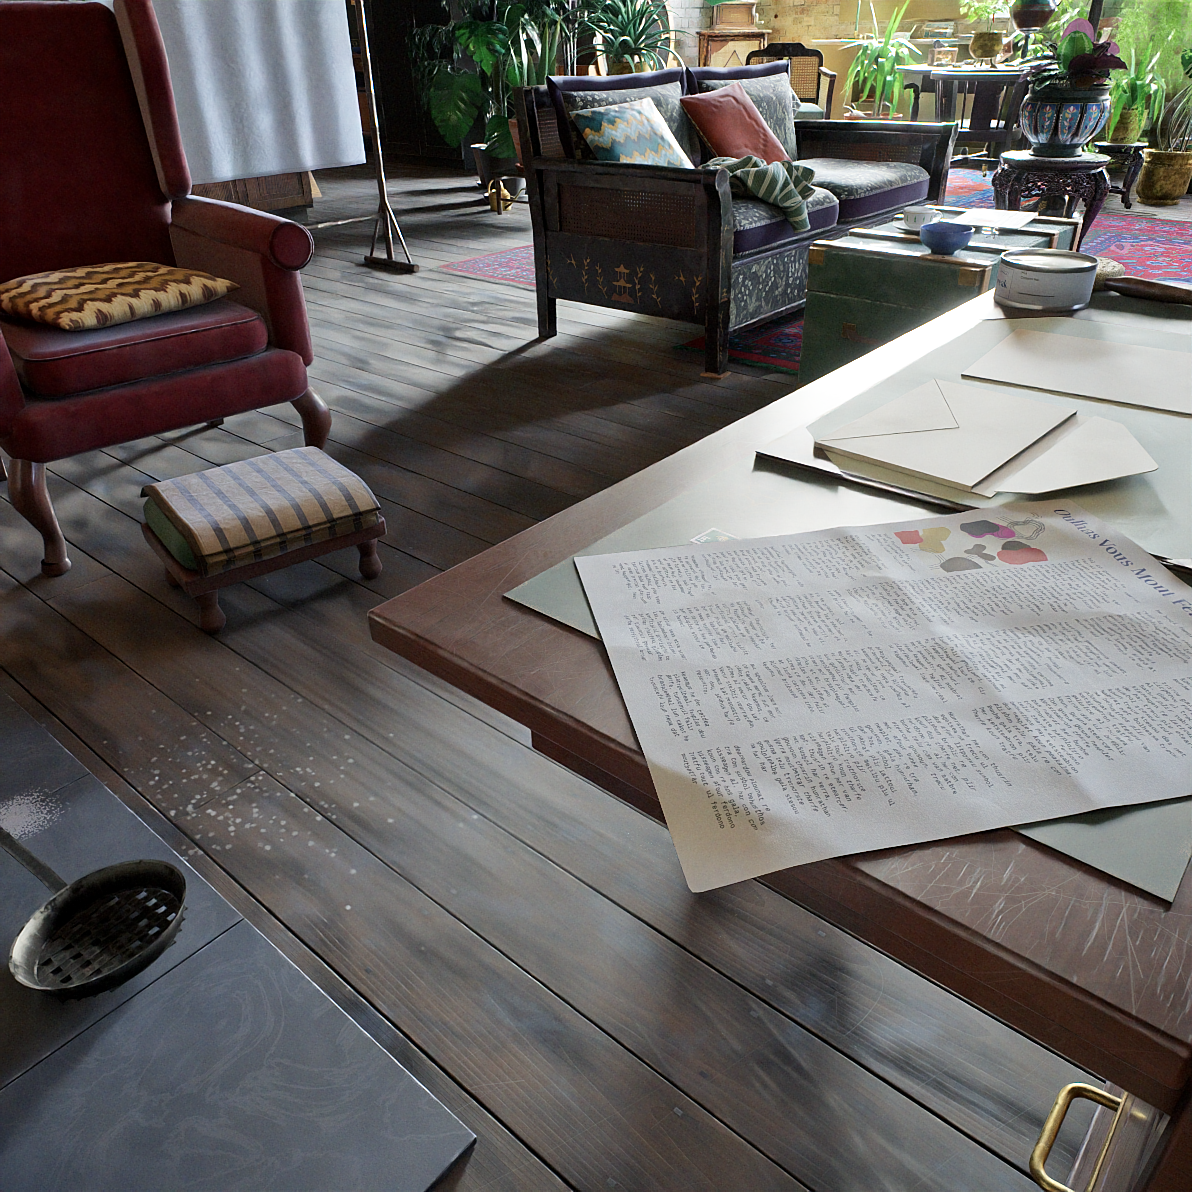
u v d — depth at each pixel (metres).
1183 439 0.593
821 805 0.325
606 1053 1.054
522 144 3.200
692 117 3.507
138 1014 1.092
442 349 3.391
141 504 2.309
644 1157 0.956
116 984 1.095
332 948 1.181
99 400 1.928
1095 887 0.293
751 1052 1.053
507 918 1.217
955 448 0.576
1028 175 3.846
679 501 0.535
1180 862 0.300
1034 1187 0.926
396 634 0.430
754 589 0.449
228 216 2.176
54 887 1.215
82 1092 1.012
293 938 1.195
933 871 0.300
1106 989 0.262
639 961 1.158
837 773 0.338
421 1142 0.961
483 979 1.139
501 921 1.213
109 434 1.959
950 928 0.283
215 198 5.220
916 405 0.643
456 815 1.378
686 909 1.225
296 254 2.082
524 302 3.955
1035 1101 1.000
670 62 7.813
